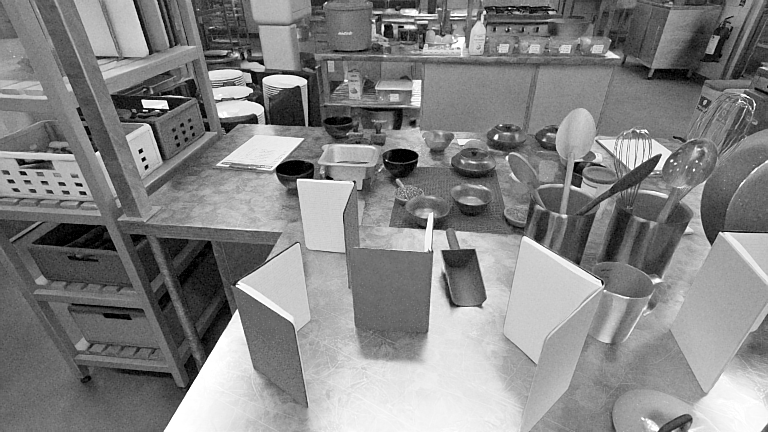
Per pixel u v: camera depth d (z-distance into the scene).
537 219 0.813
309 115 2.824
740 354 0.698
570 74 2.747
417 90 3.334
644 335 0.731
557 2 7.813
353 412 0.610
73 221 1.239
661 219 0.747
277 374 0.627
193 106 1.644
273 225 1.126
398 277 0.673
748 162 0.838
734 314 0.585
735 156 0.836
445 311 0.781
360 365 0.679
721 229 0.846
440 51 2.770
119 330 1.604
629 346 0.711
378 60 2.812
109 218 1.210
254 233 1.113
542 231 0.811
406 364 0.680
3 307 2.067
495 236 0.988
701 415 0.596
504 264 0.899
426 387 0.644
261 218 1.156
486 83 2.838
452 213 1.167
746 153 0.835
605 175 1.103
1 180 1.254
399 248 0.950
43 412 1.593
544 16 4.506
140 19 1.331
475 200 1.188
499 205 1.203
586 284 0.547
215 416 0.607
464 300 0.802
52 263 1.428
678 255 0.923
